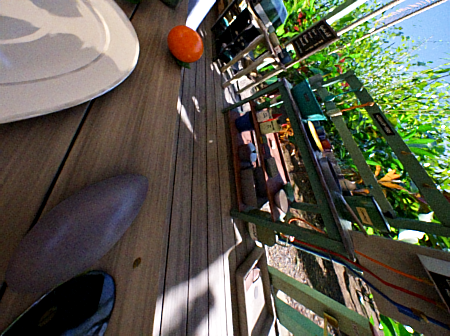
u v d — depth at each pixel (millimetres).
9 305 81
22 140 106
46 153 112
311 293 852
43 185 105
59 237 76
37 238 74
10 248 87
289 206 1046
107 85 145
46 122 118
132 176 123
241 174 1136
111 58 161
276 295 1195
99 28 166
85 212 86
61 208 85
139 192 116
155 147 178
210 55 1781
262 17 1537
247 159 1180
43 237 74
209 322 700
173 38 219
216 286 789
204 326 679
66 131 125
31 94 106
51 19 140
